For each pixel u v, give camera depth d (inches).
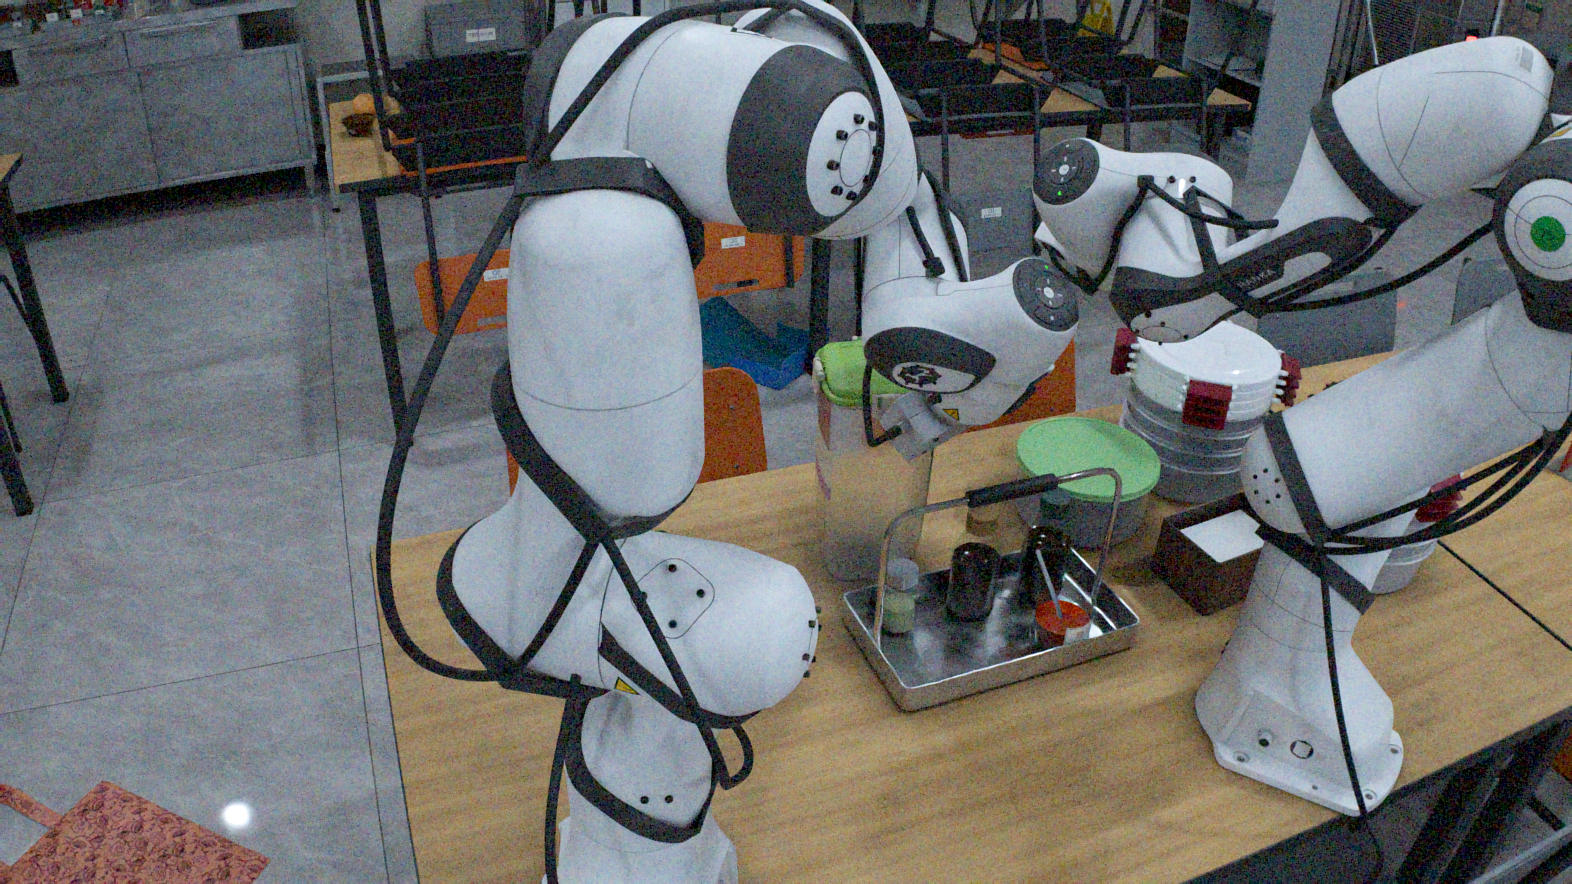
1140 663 47.23
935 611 49.99
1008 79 129.77
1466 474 59.67
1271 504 35.32
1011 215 118.72
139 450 114.90
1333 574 37.95
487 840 39.33
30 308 116.76
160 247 163.04
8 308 145.88
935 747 43.38
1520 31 219.63
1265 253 33.91
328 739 81.70
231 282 151.34
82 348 135.08
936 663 47.13
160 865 70.62
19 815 73.53
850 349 48.54
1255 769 41.44
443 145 98.38
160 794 76.24
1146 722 44.30
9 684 84.68
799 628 28.16
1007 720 44.55
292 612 93.72
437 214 171.78
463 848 38.99
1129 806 40.66
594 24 25.13
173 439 116.79
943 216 38.23
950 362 37.00
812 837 39.72
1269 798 40.69
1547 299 26.34
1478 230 30.26
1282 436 34.78
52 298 148.30
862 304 38.70
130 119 161.61
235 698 84.85
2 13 154.37
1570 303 25.86
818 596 51.04
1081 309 144.94
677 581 28.10
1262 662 40.89
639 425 24.50
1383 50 244.75
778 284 112.65
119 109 160.21
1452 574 52.02
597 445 24.58
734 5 24.62
